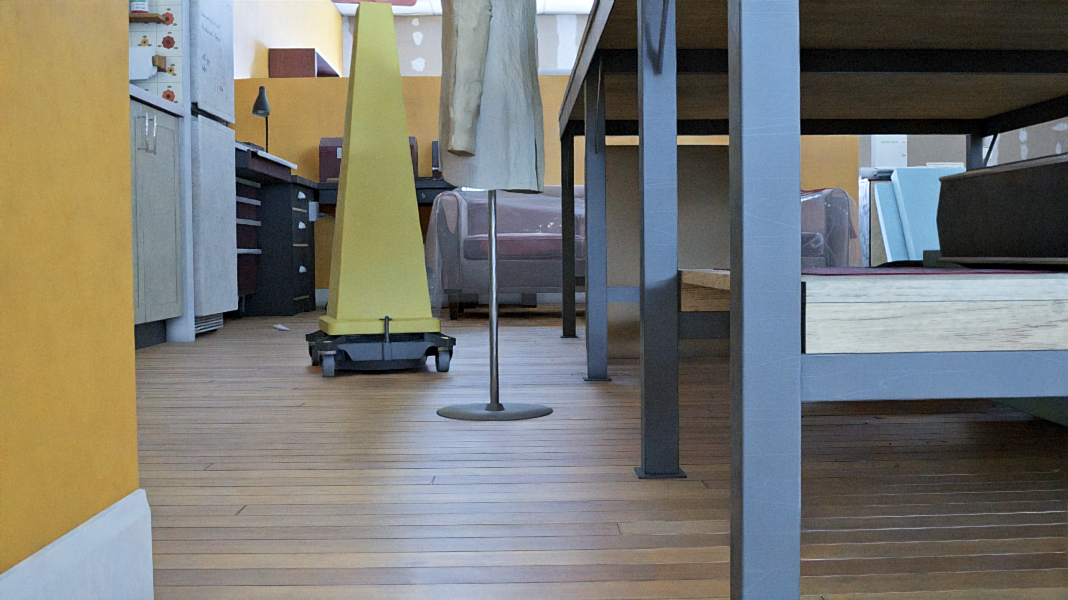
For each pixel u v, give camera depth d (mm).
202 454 1784
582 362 3258
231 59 4760
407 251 3014
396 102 3032
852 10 2331
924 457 1689
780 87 877
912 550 1162
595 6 2284
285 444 1877
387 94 3026
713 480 1544
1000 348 896
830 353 895
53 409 797
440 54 12058
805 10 2331
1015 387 898
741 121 878
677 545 1201
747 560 891
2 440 715
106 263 908
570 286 4244
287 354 3629
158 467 1675
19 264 744
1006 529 1241
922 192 8561
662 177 1552
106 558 877
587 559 1150
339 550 1193
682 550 1180
